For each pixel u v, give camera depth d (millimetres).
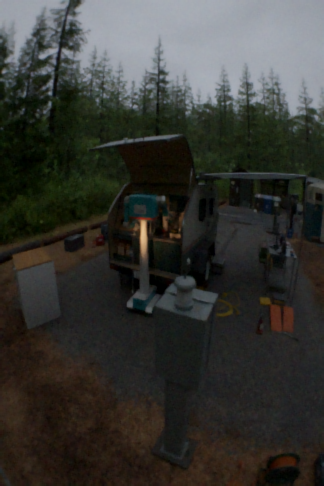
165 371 1077
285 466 782
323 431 1102
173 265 3333
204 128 35887
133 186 4188
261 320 2669
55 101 8124
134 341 2621
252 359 2261
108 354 2354
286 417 1425
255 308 3311
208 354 1097
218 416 1612
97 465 1115
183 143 3065
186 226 3196
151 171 3837
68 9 7820
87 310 3174
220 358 2339
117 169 22380
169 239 3333
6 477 646
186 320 953
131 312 3234
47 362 2030
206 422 1566
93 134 26227
